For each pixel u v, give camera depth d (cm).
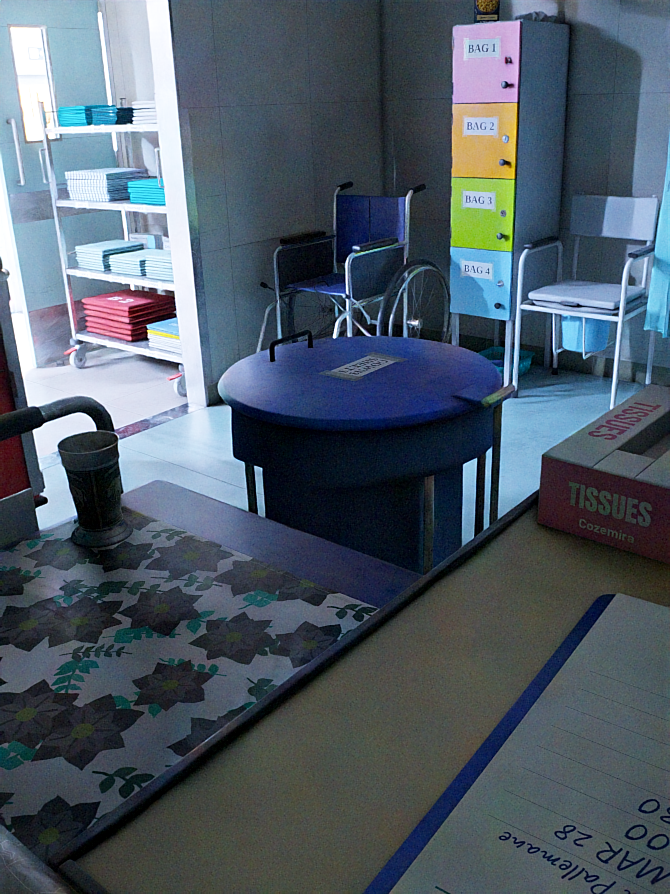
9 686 77.6
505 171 358.1
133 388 420.1
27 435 254.3
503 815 38.6
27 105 993.0
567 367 422.1
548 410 370.1
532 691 46.9
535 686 47.3
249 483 136.2
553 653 50.5
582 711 45.0
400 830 38.5
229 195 372.3
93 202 405.6
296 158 399.9
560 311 359.6
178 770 41.8
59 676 78.8
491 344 446.0
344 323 456.8
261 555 99.1
